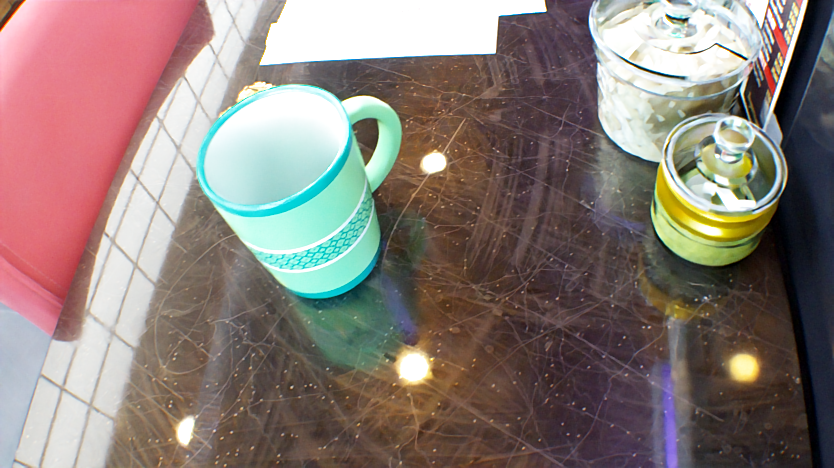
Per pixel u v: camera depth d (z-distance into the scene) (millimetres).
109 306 432
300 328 396
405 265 409
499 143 453
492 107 474
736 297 354
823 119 312
